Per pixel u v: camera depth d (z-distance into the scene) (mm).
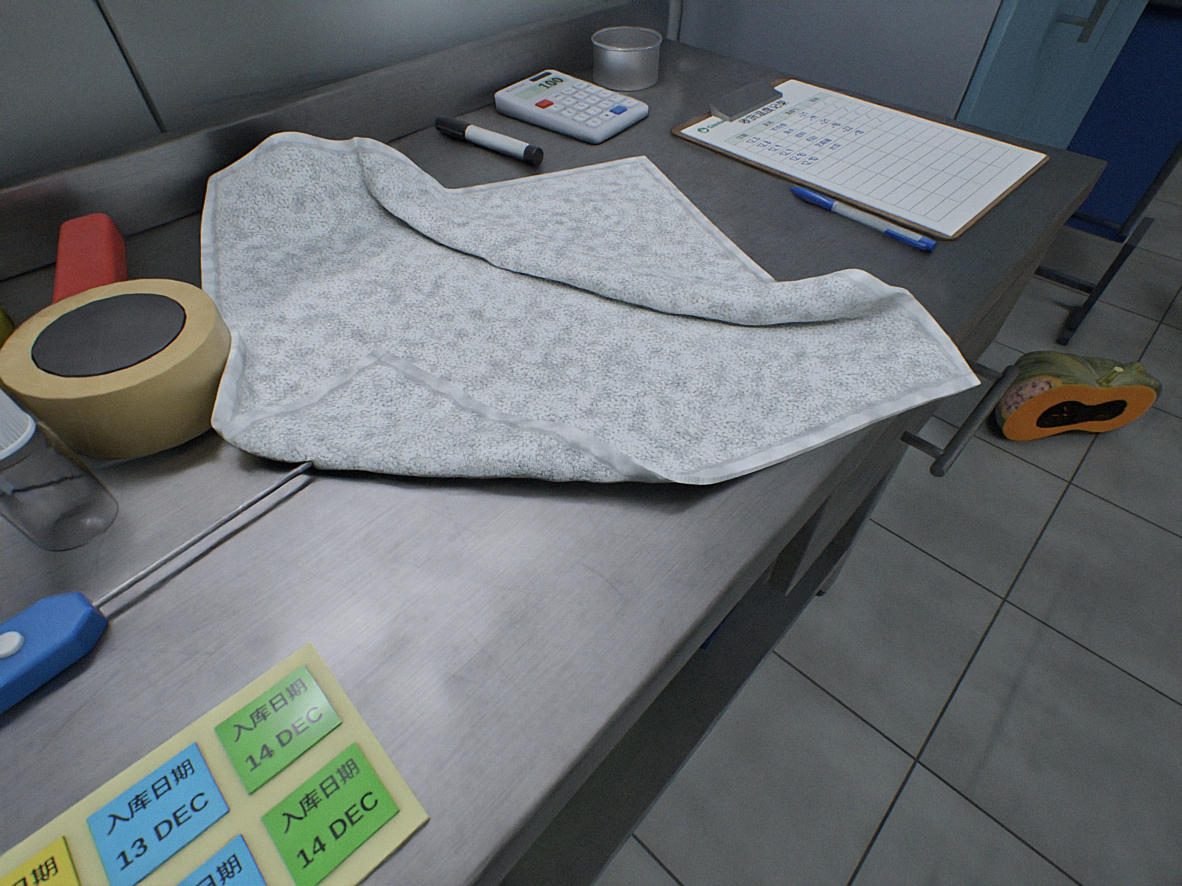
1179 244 2143
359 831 249
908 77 793
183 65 542
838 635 1215
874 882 957
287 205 533
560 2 785
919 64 778
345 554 337
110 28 504
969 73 750
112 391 342
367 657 300
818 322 465
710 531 348
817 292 436
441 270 505
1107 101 1487
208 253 518
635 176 614
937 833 1000
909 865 972
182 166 543
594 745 276
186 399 370
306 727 275
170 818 252
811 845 987
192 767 265
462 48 684
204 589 323
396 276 499
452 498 362
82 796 261
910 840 994
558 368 429
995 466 1497
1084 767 1067
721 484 370
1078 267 2052
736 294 449
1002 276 513
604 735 280
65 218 504
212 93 567
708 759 1067
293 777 264
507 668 296
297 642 304
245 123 561
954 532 1373
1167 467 1499
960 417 1603
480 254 509
